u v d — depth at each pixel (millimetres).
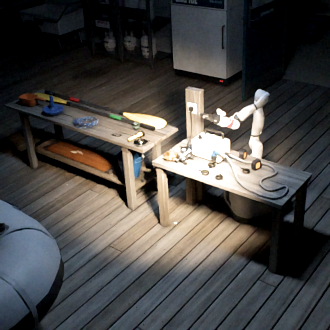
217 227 4238
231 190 3611
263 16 6199
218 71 6803
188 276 3752
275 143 5440
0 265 2689
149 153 5397
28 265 2720
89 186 4896
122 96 6791
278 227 3517
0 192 4886
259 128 4071
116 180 4588
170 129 4366
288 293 3553
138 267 3865
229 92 6714
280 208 3410
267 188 3543
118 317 3444
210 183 3707
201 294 3588
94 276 3804
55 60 8245
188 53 6981
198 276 3745
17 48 8928
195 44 6846
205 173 3758
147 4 7195
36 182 5008
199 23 6665
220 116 3810
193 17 6683
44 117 4719
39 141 5774
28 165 5311
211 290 3617
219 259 3894
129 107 6463
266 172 3759
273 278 3687
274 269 3709
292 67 7394
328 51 7918
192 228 4247
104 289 3681
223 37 6532
